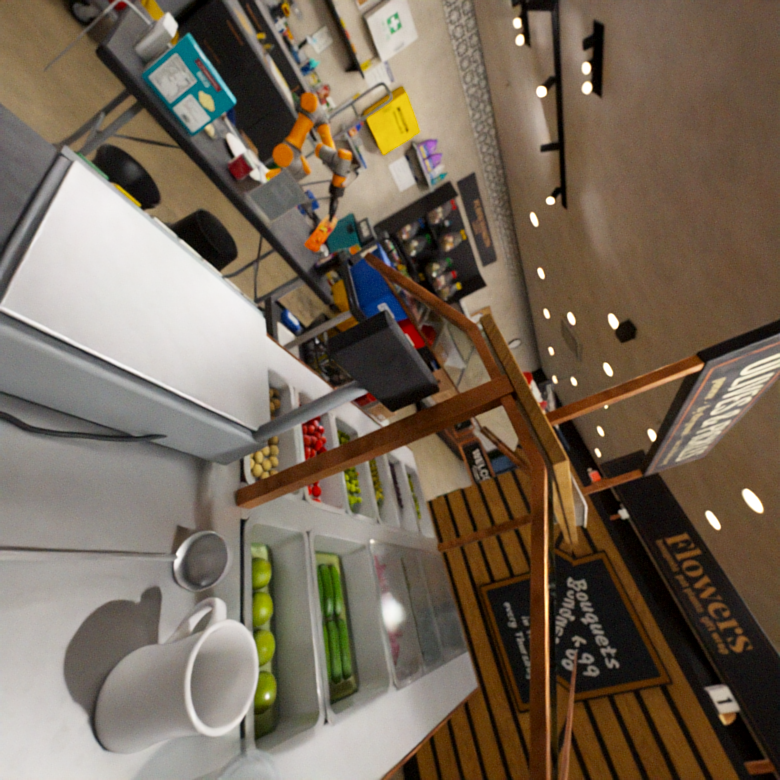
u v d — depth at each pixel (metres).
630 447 5.465
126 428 0.466
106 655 0.374
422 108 4.538
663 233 2.509
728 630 1.785
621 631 1.933
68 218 0.408
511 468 9.524
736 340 0.561
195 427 0.497
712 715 1.696
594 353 5.133
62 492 0.399
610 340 4.331
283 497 0.729
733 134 1.701
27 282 0.339
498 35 3.608
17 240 0.361
